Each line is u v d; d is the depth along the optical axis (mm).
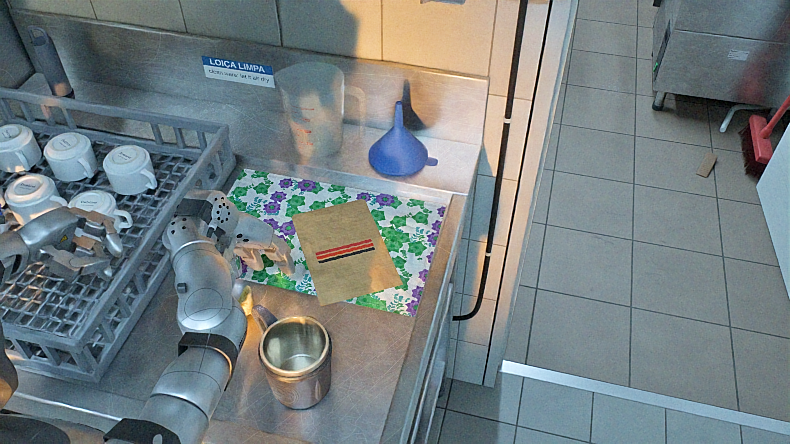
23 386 954
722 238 2370
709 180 2580
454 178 1260
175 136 1345
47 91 1450
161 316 1063
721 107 2905
